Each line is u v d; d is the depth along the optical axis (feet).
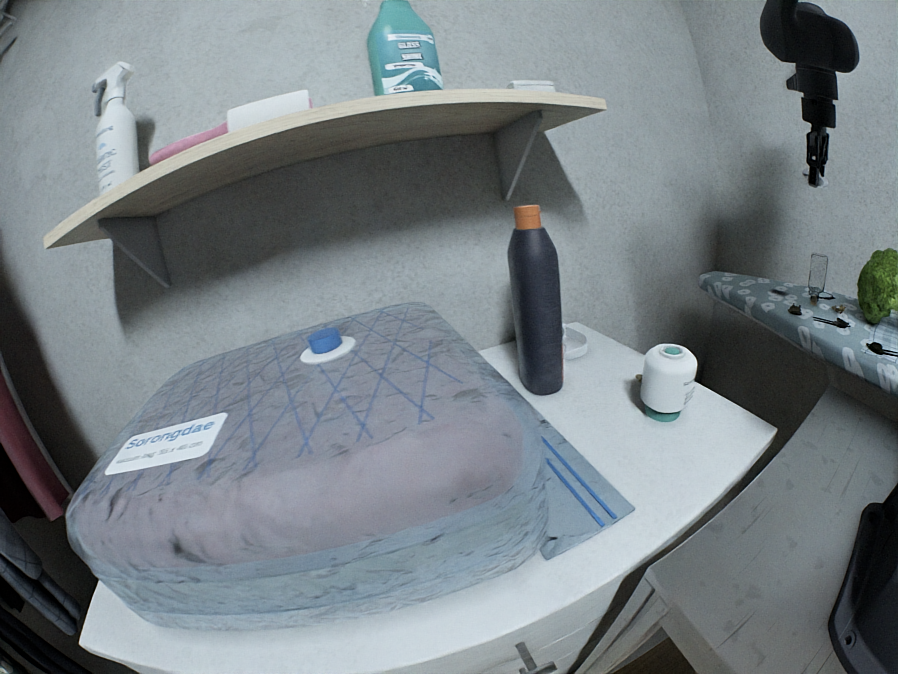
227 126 0.880
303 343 1.156
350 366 0.930
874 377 0.617
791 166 1.493
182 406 0.829
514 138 1.436
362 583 0.577
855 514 0.367
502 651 0.710
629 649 0.697
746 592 0.417
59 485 0.724
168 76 0.913
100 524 0.359
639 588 0.645
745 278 1.866
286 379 0.881
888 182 0.657
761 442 0.821
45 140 0.601
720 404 1.079
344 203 1.523
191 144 0.843
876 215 0.862
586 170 1.877
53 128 0.609
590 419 1.223
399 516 0.544
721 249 2.529
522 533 0.679
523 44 1.473
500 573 0.665
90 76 0.625
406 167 1.560
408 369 0.856
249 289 1.492
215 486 0.498
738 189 2.111
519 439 0.638
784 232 1.788
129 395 1.360
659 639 1.518
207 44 0.932
